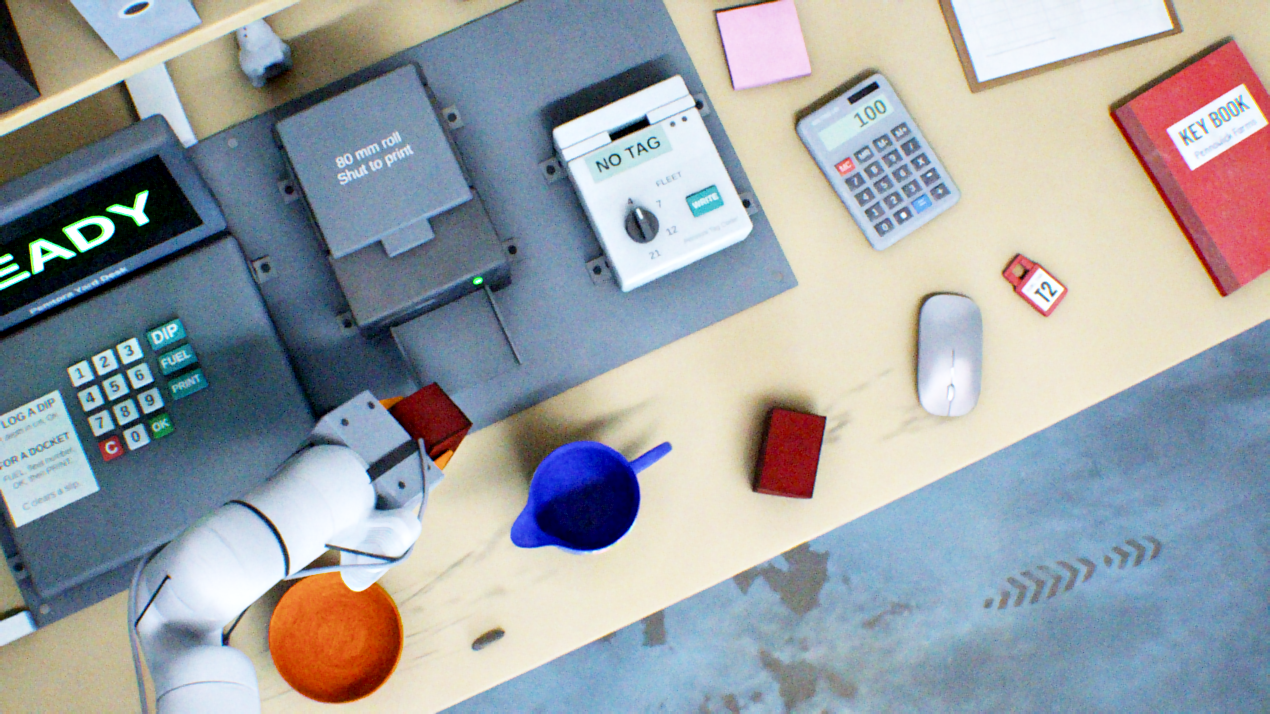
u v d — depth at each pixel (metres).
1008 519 2.331
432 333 1.525
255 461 1.533
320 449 1.322
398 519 1.301
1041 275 1.611
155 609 1.179
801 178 1.621
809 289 1.609
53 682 1.538
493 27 1.623
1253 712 2.313
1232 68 1.635
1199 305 1.622
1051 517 2.333
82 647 1.543
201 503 1.527
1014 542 2.327
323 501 1.278
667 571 1.573
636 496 1.471
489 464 1.578
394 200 1.462
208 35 1.031
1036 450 2.343
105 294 1.546
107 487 1.525
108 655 1.543
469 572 1.566
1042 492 2.337
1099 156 1.635
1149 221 1.630
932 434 1.597
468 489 1.575
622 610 1.567
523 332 1.590
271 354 1.545
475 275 1.471
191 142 1.591
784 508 1.584
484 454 1.579
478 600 1.563
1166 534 2.337
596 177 1.556
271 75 1.607
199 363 1.541
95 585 1.548
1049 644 2.313
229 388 1.540
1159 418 2.356
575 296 1.596
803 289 1.609
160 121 1.408
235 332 1.546
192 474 1.529
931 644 2.307
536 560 1.569
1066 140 1.636
